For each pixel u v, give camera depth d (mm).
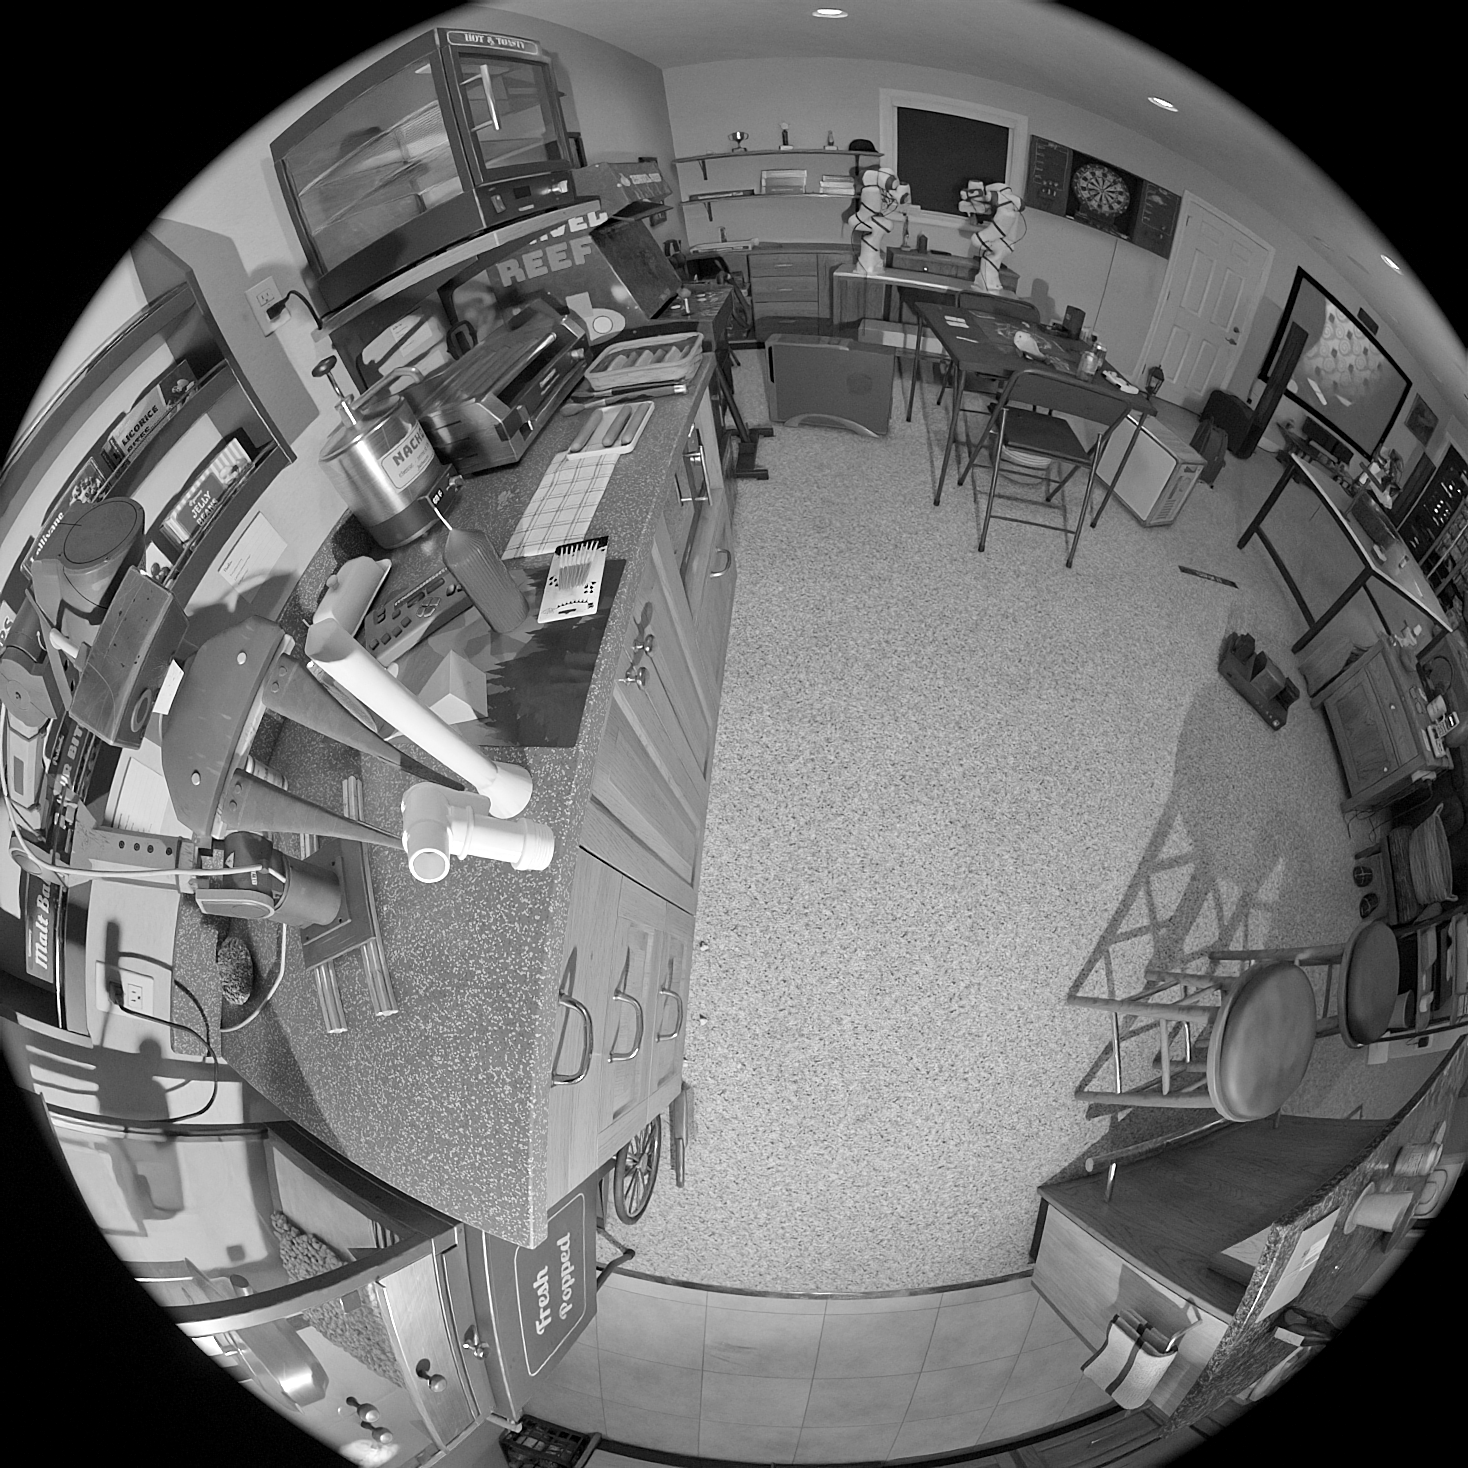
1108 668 1541
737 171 1657
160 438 167
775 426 2257
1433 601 798
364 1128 331
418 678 563
